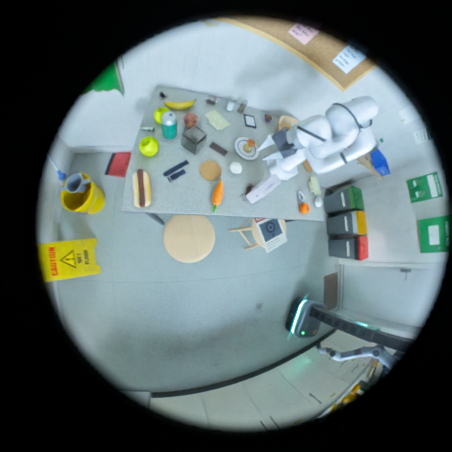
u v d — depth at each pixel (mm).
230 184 620
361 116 276
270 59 444
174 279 1104
